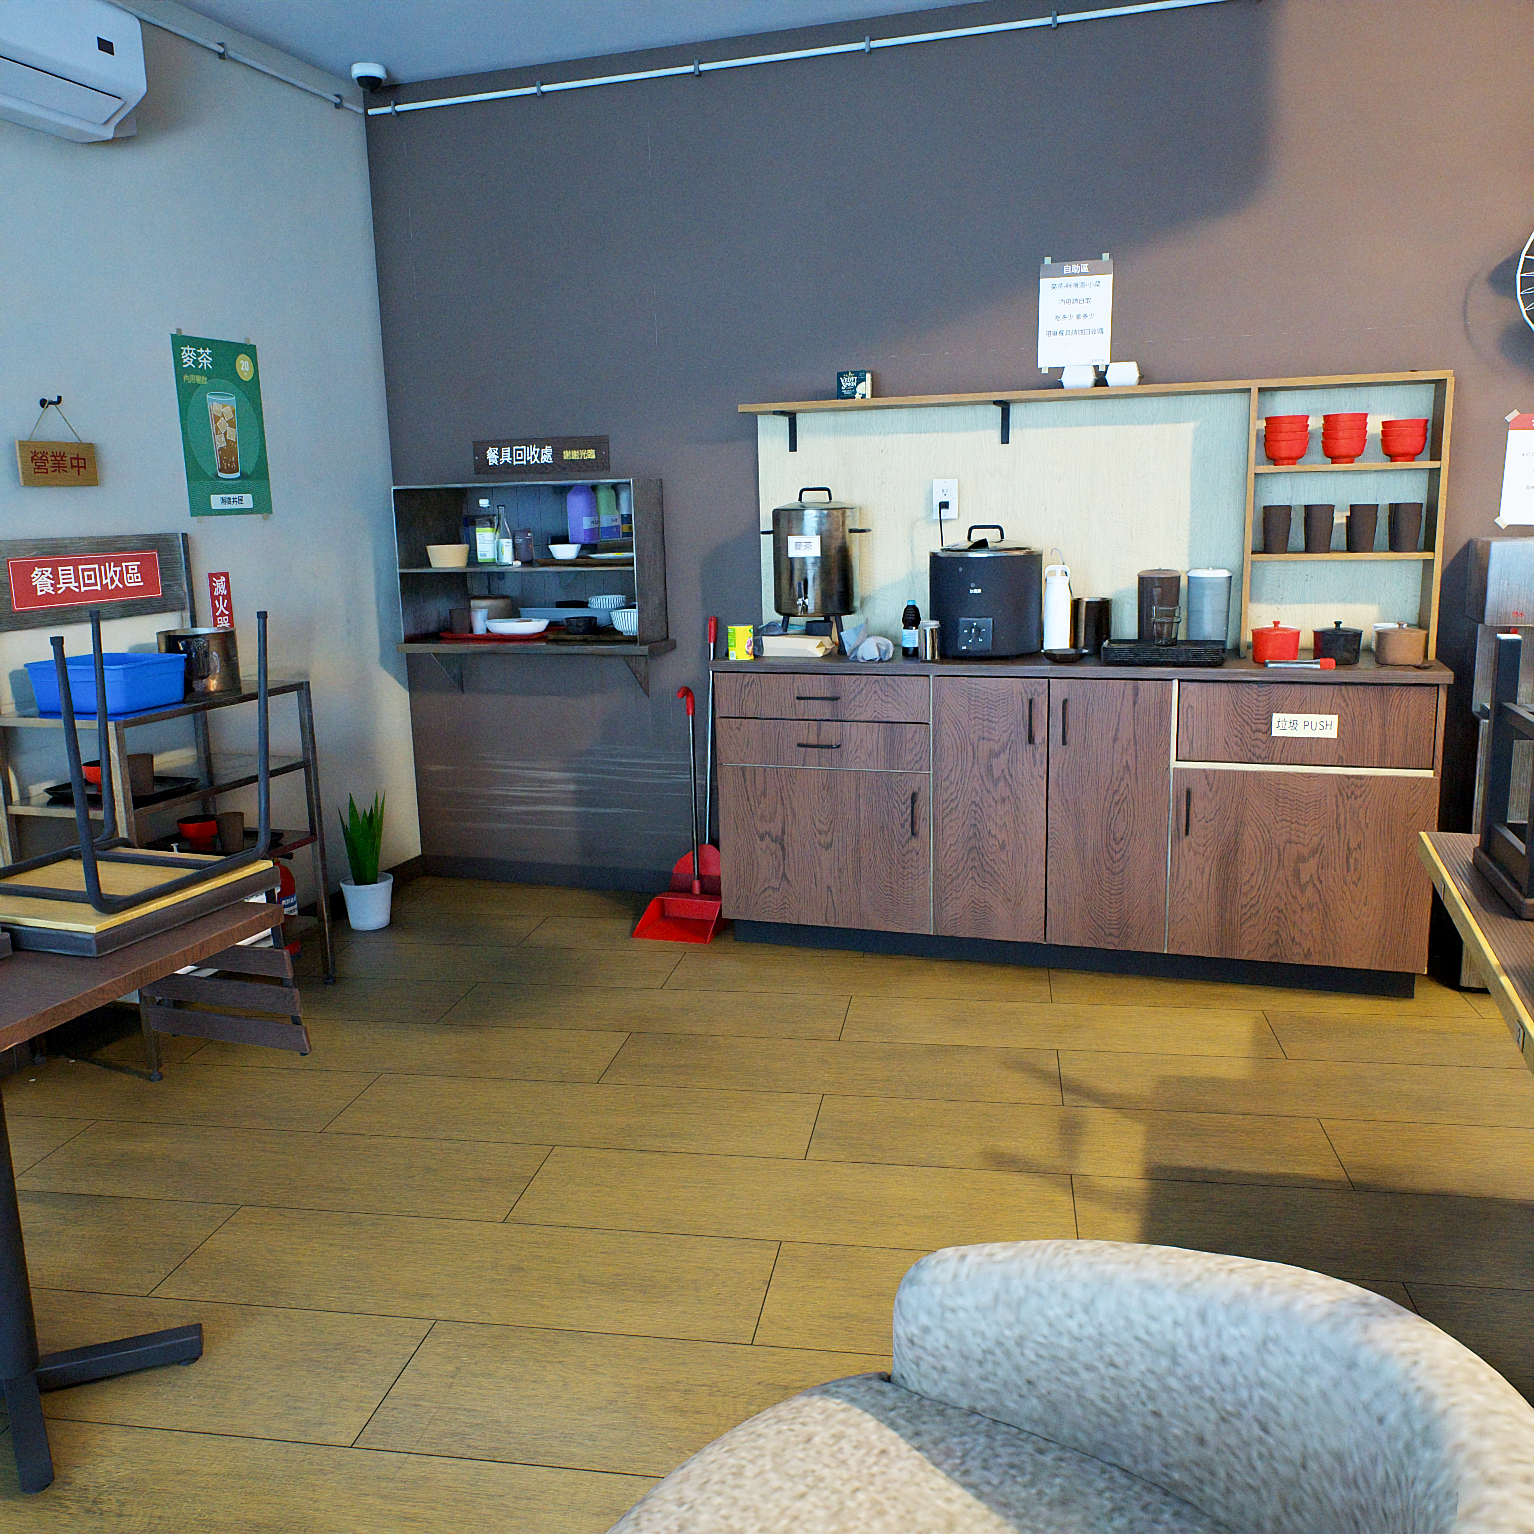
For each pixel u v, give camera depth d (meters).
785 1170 2.793
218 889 2.141
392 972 4.046
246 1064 3.398
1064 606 3.883
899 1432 1.344
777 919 4.121
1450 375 3.535
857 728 3.924
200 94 3.868
